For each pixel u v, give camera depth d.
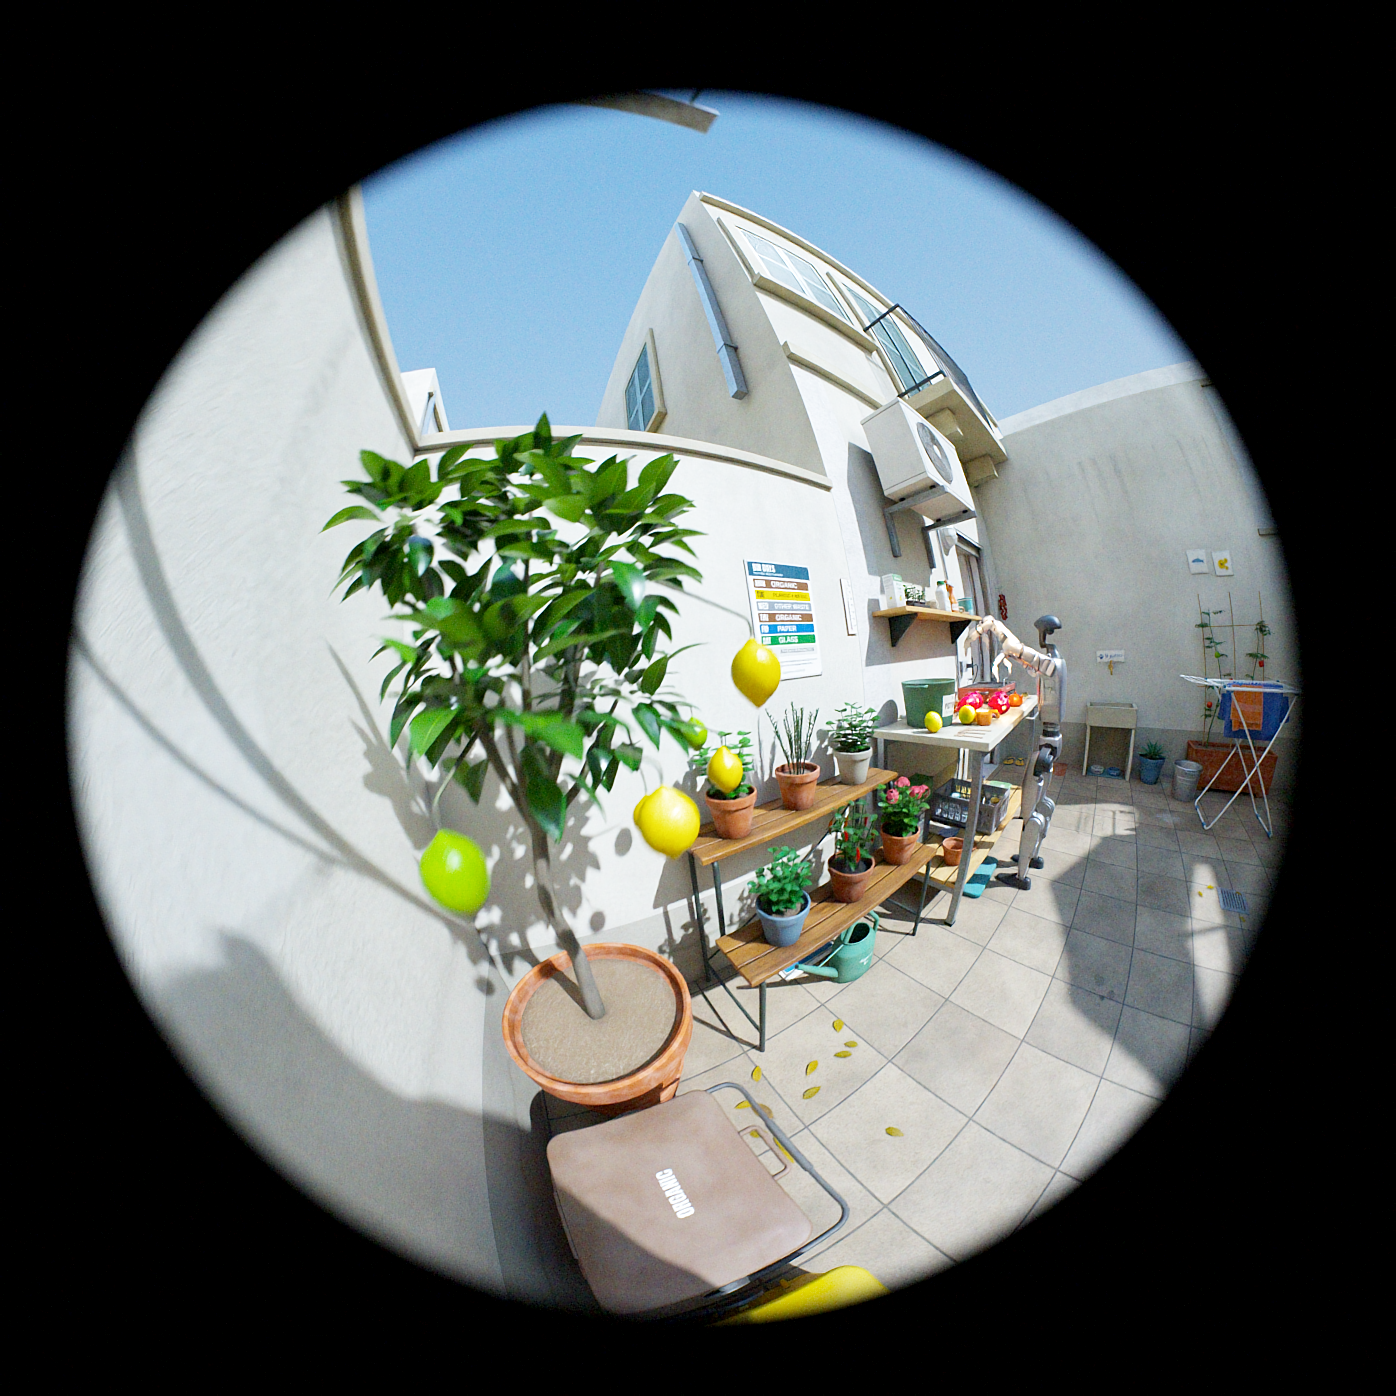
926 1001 0.699
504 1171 0.179
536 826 0.488
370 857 0.380
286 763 0.231
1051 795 1.589
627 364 3.250
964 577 2.426
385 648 0.396
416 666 0.341
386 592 0.340
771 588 1.114
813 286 1.315
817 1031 0.735
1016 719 1.065
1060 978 0.469
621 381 3.567
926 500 1.207
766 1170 0.198
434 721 0.208
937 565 1.700
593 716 0.301
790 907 0.731
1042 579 1.933
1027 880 0.966
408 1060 0.218
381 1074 0.154
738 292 1.199
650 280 2.109
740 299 1.218
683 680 0.999
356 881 0.320
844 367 1.384
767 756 1.140
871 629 1.368
